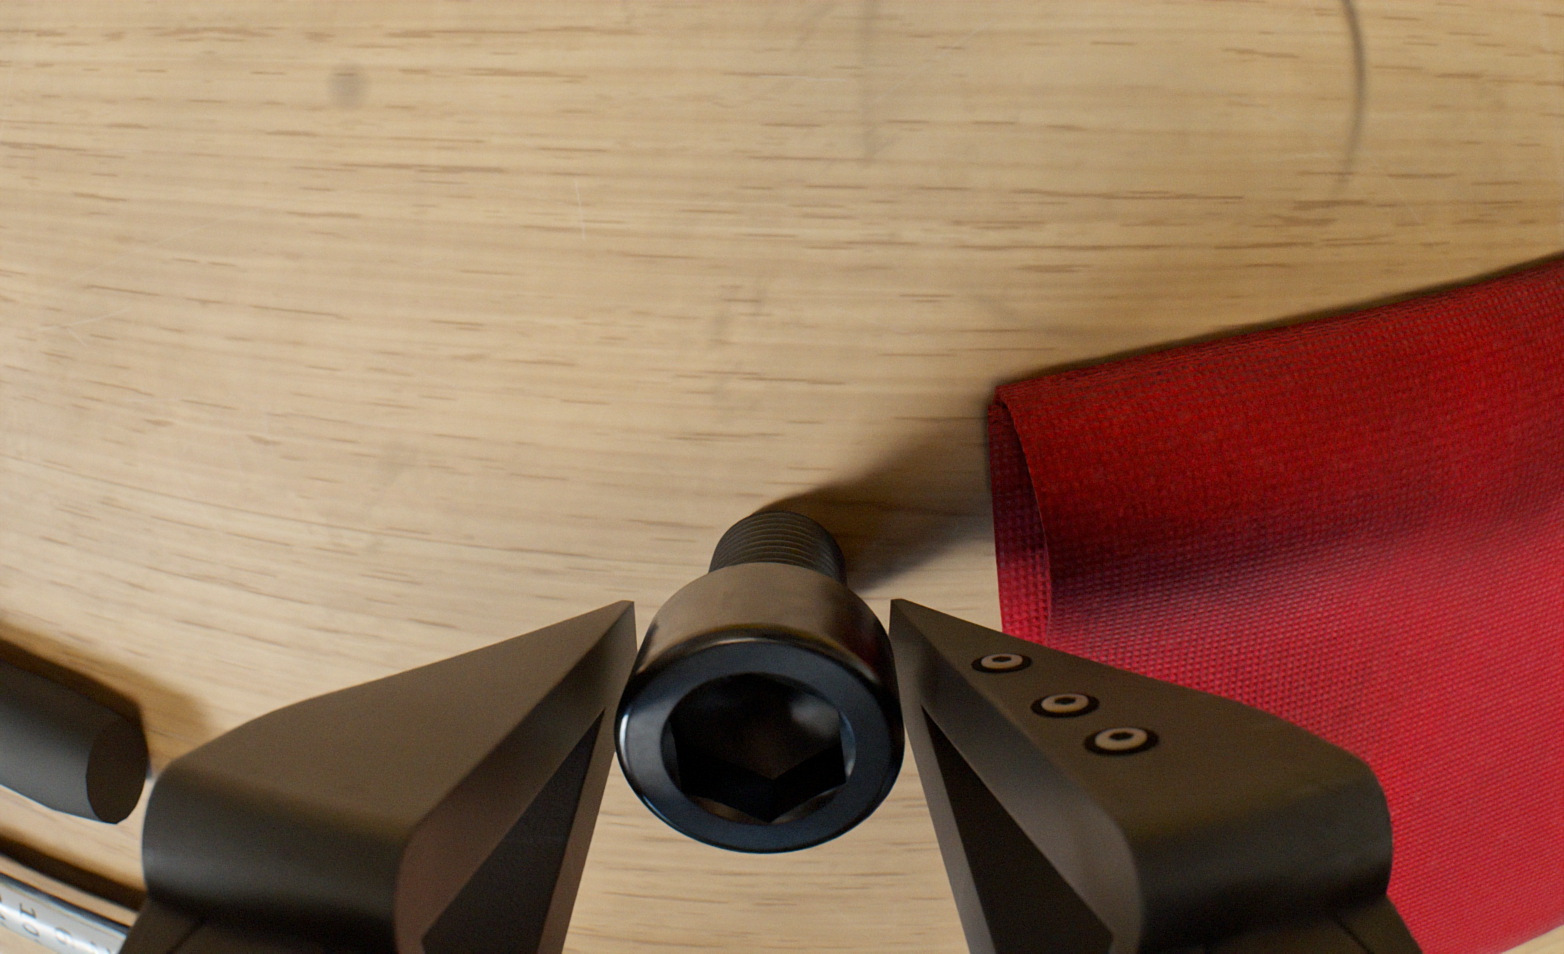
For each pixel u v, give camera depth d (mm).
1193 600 142
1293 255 161
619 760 101
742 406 162
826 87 165
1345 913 52
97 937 137
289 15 168
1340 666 149
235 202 167
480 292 164
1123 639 145
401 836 57
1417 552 143
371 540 162
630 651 125
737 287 163
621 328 163
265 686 160
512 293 164
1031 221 163
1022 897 85
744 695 113
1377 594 147
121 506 163
